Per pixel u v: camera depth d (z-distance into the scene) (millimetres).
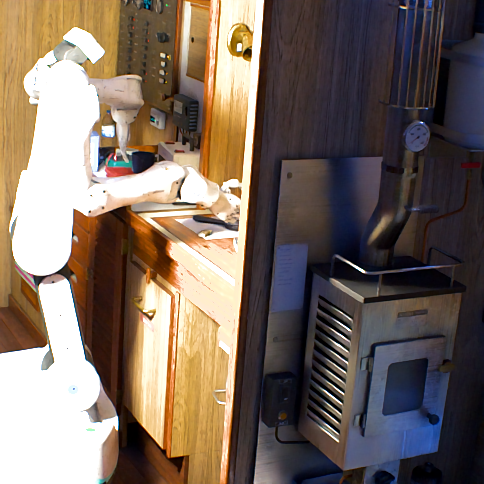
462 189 2389
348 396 2153
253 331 2257
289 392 2280
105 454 3009
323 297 2269
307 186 2192
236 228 3356
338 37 2141
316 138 2187
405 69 2060
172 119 4309
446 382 2239
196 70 4097
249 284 2210
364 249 2219
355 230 2274
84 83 2711
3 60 4549
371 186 2260
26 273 4543
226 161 3556
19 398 3070
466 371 2557
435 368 2200
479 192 2413
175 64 4215
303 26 2100
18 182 4741
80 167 2771
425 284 2171
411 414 2209
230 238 3290
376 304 2096
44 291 3030
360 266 2232
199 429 3359
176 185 3079
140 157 3825
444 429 2583
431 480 2349
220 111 3494
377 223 2172
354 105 2203
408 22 2035
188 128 4100
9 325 4684
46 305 3043
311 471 2417
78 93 2692
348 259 2288
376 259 2210
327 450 2238
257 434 2340
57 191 2919
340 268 2229
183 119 4129
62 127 2700
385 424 2185
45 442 2963
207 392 3331
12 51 4555
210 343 3284
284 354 2288
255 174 2141
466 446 2634
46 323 3062
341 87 2177
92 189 2829
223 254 3139
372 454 2208
